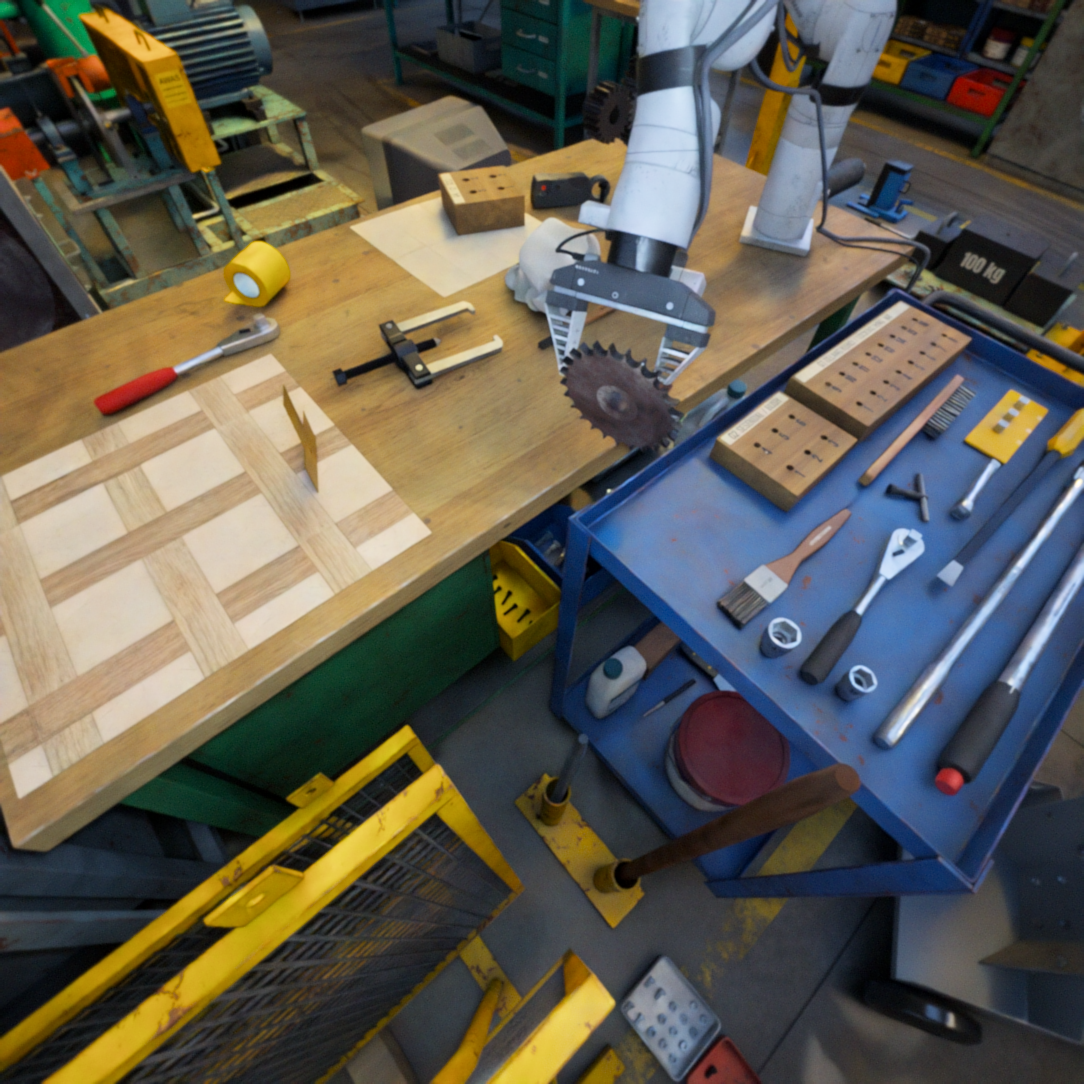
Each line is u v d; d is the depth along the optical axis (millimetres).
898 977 955
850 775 319
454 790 360
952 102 3309
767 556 638
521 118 3452
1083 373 822
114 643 508
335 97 3612
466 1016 1009
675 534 652
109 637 511
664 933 1091
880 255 947
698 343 479
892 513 679
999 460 730
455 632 922
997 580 615
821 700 543
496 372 740
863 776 503
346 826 725
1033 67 4163
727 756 961
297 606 535
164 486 615
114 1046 274
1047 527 650
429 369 717
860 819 1217
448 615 862
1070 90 2842
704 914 1111
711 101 418
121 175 2016
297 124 2563
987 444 744
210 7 2230
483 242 928
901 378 759
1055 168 3065
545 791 944
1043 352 848
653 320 816
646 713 1186
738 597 595
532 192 986
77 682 486
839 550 645
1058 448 717
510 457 654
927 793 495
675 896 1128
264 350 756
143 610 528
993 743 493
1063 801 913
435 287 849
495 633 1050
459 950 991
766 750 968
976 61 4291
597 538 604
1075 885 921
